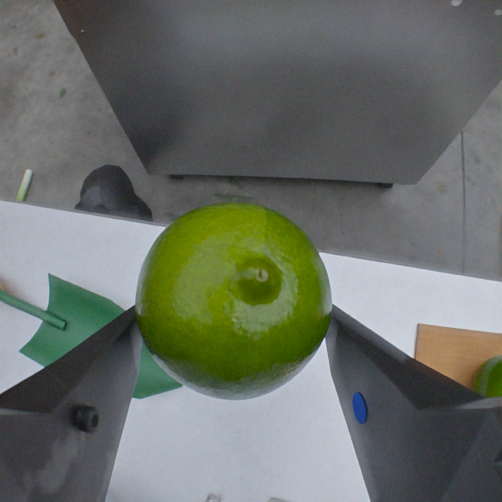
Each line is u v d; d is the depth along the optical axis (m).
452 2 0.528
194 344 0.091
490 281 0.342
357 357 0.098
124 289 0.341
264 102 0.841
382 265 0.346
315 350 0.106
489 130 1.360
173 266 0.093
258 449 0.306
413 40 0.623
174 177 1.282
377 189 1.291
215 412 0.314
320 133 0.951
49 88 1.411
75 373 0.081
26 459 0.057
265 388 0.101
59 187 1.297
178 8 0.584
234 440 0.308
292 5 0.575
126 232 0.354
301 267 0.099
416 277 0.343
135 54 0.691
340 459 0.303
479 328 0.330
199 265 0.092
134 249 0.350
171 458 0.303
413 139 0.942
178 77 0.762
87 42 0.650
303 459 0.304
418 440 0.070
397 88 0.759
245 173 1.183
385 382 0.084
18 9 1.552
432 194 1.288
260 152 1.057
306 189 1.291
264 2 0.572
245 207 0.105
